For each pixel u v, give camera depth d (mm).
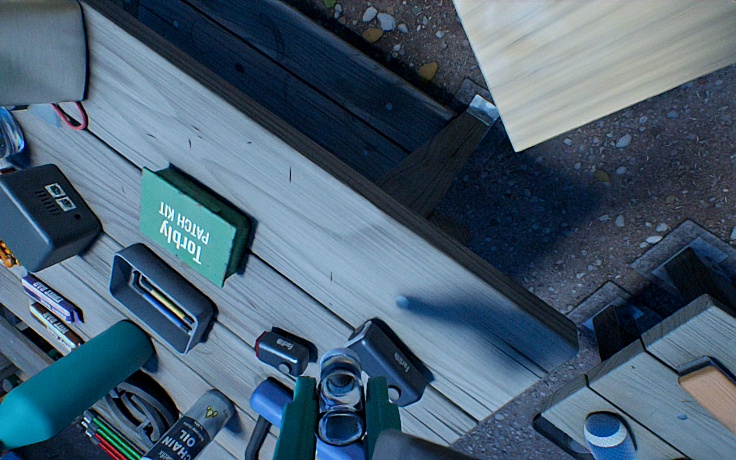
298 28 810
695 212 867
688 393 547
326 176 303
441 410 361
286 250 355
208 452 615
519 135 338
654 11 269
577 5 285
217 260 356
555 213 986
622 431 623
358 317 354
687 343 560
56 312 586
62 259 478
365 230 309
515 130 338
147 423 602
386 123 820
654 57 280
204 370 510
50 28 315
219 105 316
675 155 836
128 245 458
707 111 785
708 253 879
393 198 323
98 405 1364
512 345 299
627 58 286
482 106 941
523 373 306
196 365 513
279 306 393
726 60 265
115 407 622
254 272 386
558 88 311
